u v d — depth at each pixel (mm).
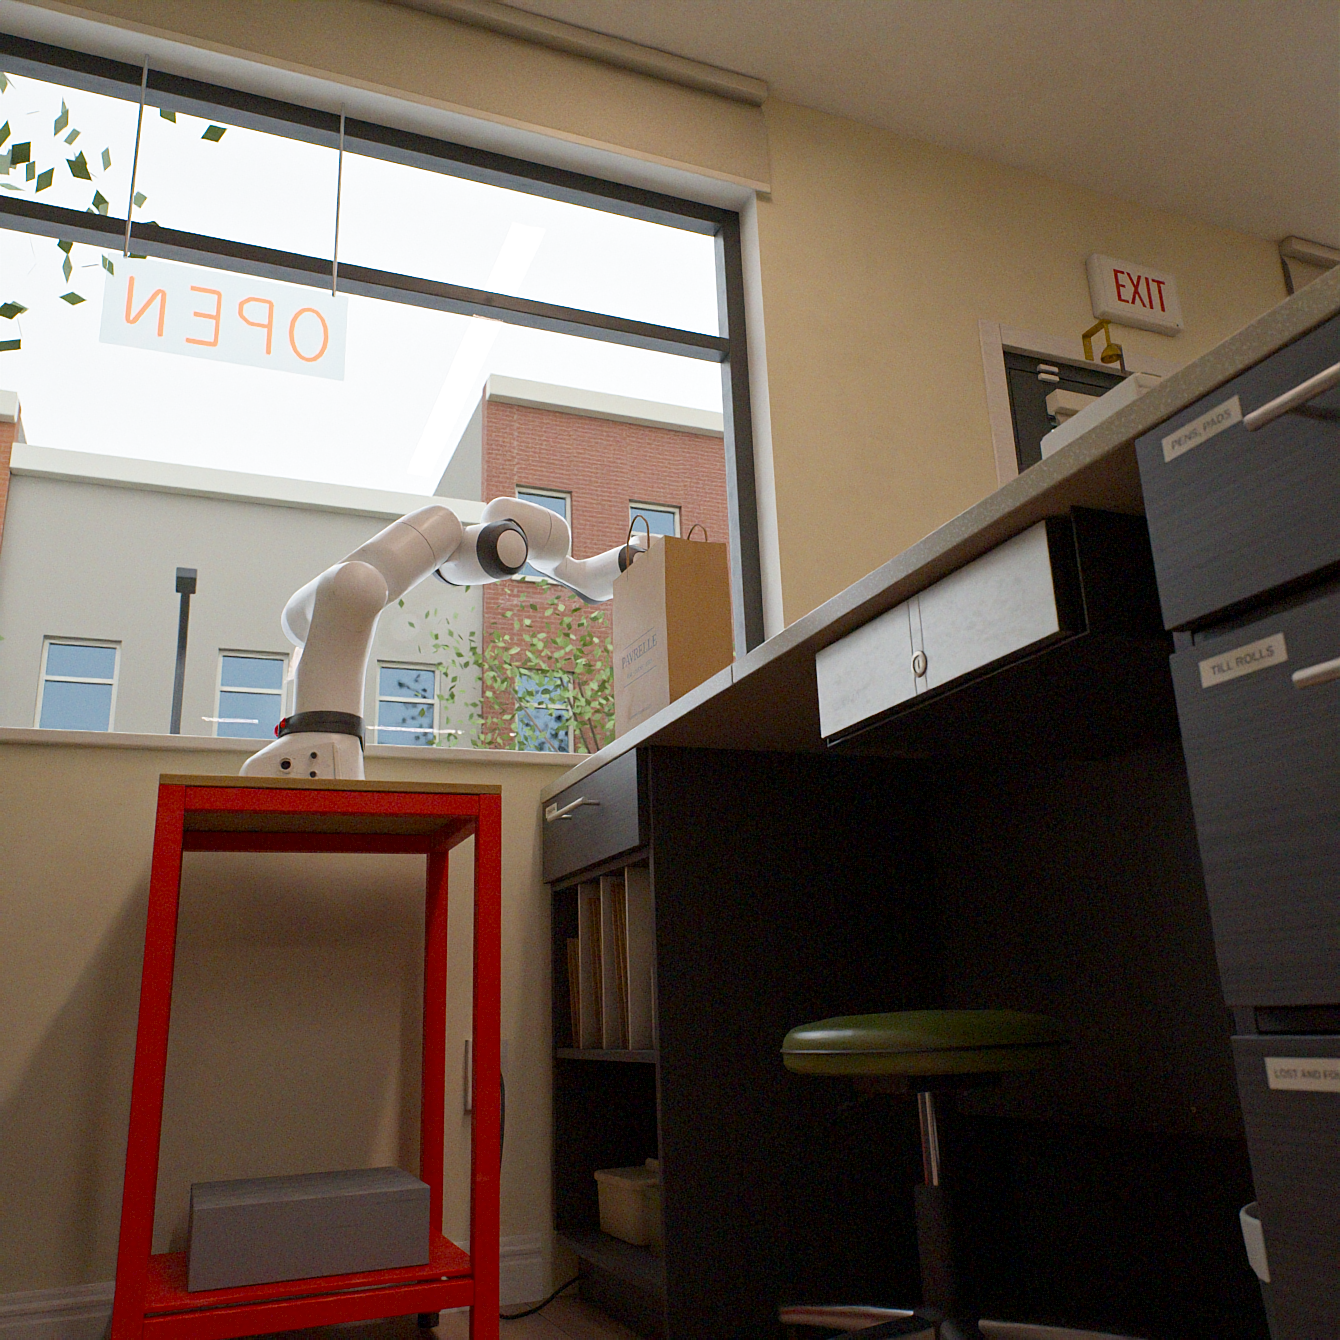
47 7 2358
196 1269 1536
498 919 1741
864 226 3111
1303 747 743
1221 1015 1423
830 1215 1754
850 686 1311
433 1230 1917
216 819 1899
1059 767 1719
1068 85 3111
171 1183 1919
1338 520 732
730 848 1854
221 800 1642
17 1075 1877
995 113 3198
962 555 1122
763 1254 1699
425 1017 2051
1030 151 3347
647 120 2893
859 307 3026
